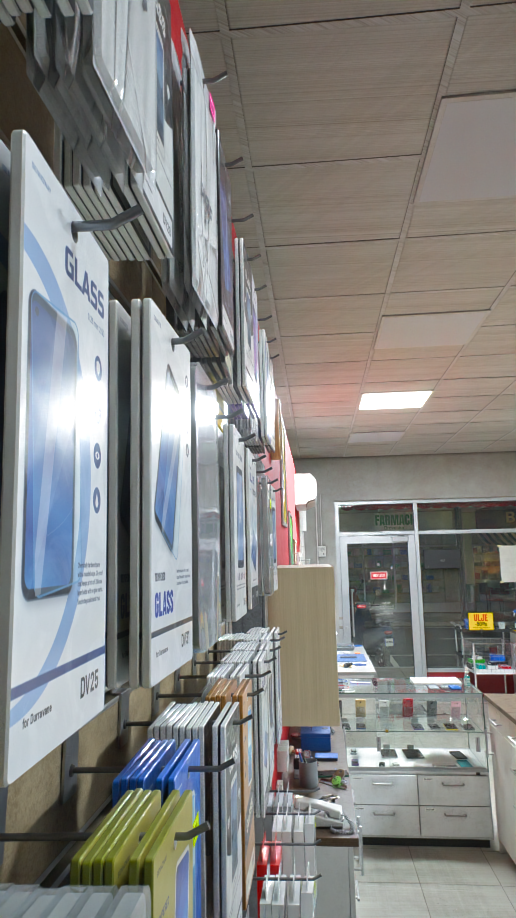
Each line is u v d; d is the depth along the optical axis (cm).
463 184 244.6
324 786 284.4
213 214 54.8
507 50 182.9
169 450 35.4
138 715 62.9
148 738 53.0
